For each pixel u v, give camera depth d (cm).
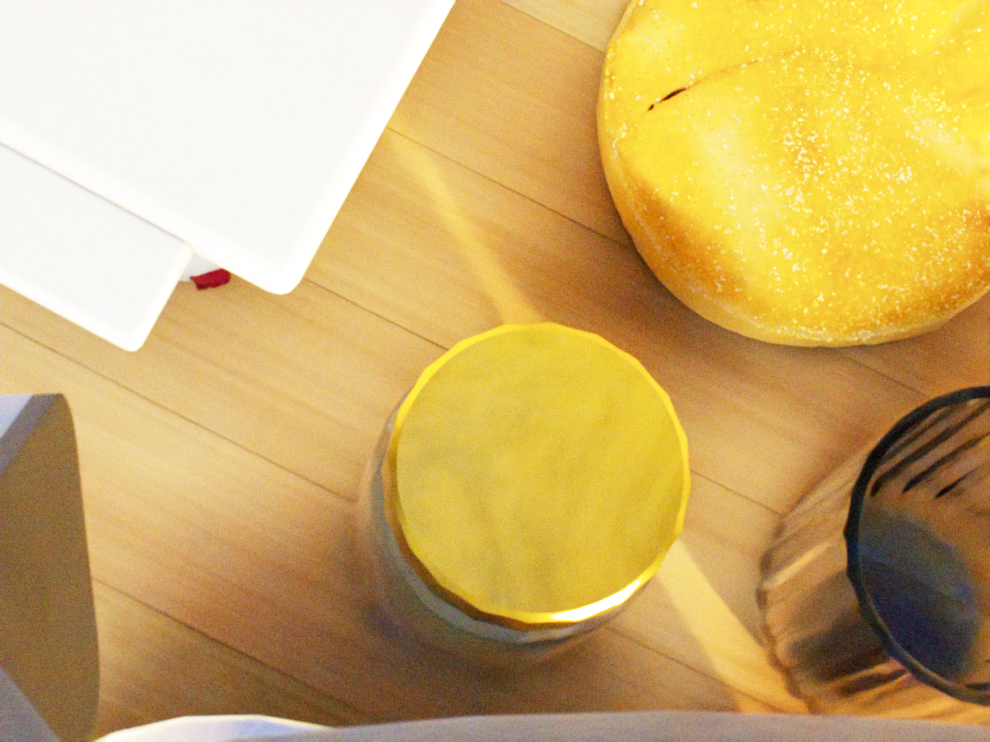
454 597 50.1
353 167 46.9
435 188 61.2
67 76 46.2
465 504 50.1
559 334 51.6
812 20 59.0
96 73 46.3
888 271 58.0
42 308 58.4
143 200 45.8
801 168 57.9
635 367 51.7
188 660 56.5
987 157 59.1
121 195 45.8
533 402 51.1
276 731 50.9
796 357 61.6
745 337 61.6
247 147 46.4
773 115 58.0
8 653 13.6
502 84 62.4
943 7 59.8
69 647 15.3
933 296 58.5
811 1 59.2
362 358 59.5
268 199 46.2
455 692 57.5
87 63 46.3
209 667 56.6
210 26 47.0
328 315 59.7
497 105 62.2
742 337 61.5
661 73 58.5
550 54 62.9
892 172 58.2
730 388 61.1
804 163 57.9
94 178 45.7
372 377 59.4
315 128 46.8
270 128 46.6
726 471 60.4
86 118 46.0
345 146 46.8
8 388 57.7
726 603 59.4
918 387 62.0
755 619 59.4
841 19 59.1
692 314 61.5
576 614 49.9
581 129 62.4
